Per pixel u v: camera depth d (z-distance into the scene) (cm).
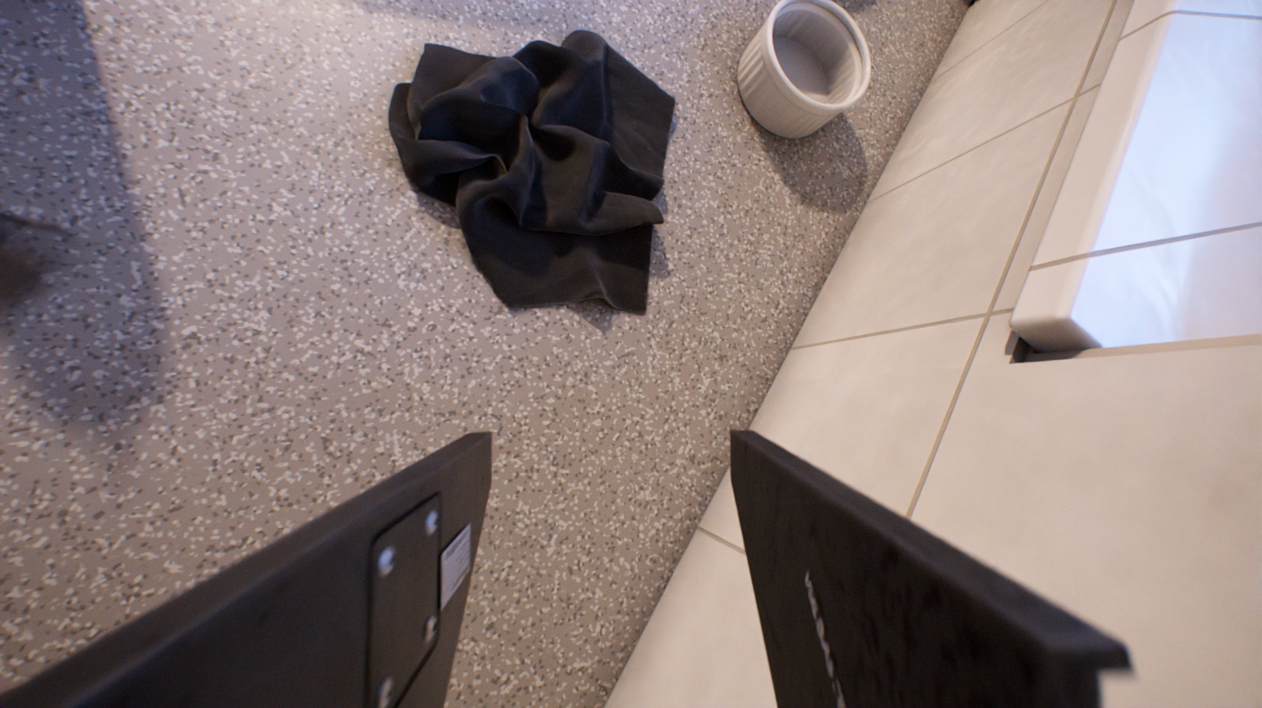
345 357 27.7
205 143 26.8
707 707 23.1
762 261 37.4
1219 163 23.1
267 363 26.5
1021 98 31.5
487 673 28.1
